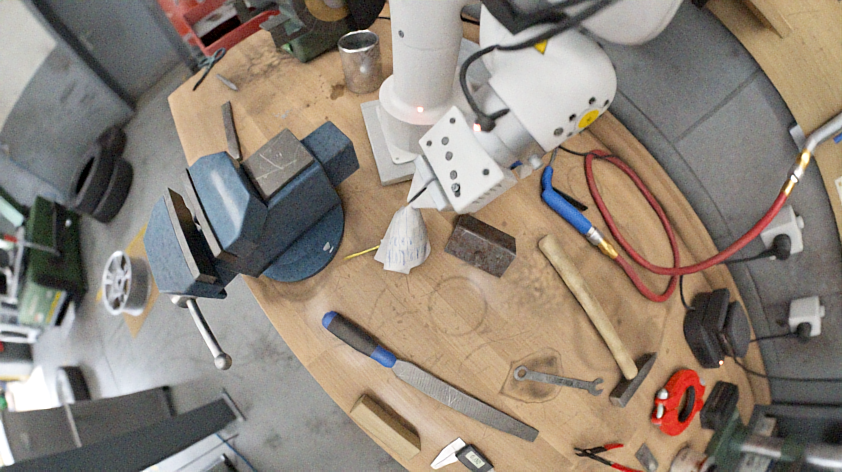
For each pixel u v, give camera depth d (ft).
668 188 1.145
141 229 4.125
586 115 0.462
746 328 0.679
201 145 1.327
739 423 0.653
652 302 1.101
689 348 1.004
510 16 0.387
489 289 1.118
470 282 1.126
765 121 0.415
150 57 4.879
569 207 1.164
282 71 1.519
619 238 1.167
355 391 0.974
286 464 3.020
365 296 1.096
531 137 0.524
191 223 0.688
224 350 3.558
